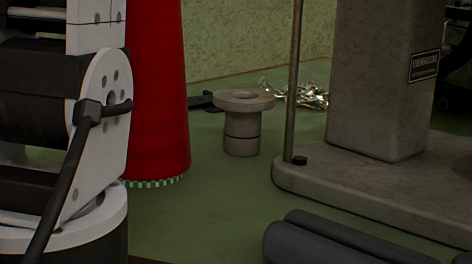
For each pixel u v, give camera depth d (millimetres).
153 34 540
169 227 508
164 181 582
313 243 422
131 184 577
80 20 314
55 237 313
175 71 560
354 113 601
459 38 769
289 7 1044
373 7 565
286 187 575
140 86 549
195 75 941
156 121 558
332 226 443
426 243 499
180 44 563
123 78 357
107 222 332
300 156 587
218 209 541
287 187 574
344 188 539
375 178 559
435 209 504
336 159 598
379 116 582
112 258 342
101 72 331
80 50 318
